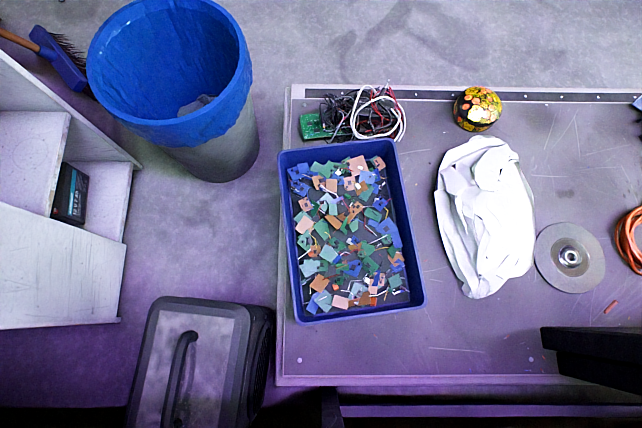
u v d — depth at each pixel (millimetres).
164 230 1024
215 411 568
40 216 656
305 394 918
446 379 793
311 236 821
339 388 923
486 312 815
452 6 1252
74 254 747
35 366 924
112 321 886
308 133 882
